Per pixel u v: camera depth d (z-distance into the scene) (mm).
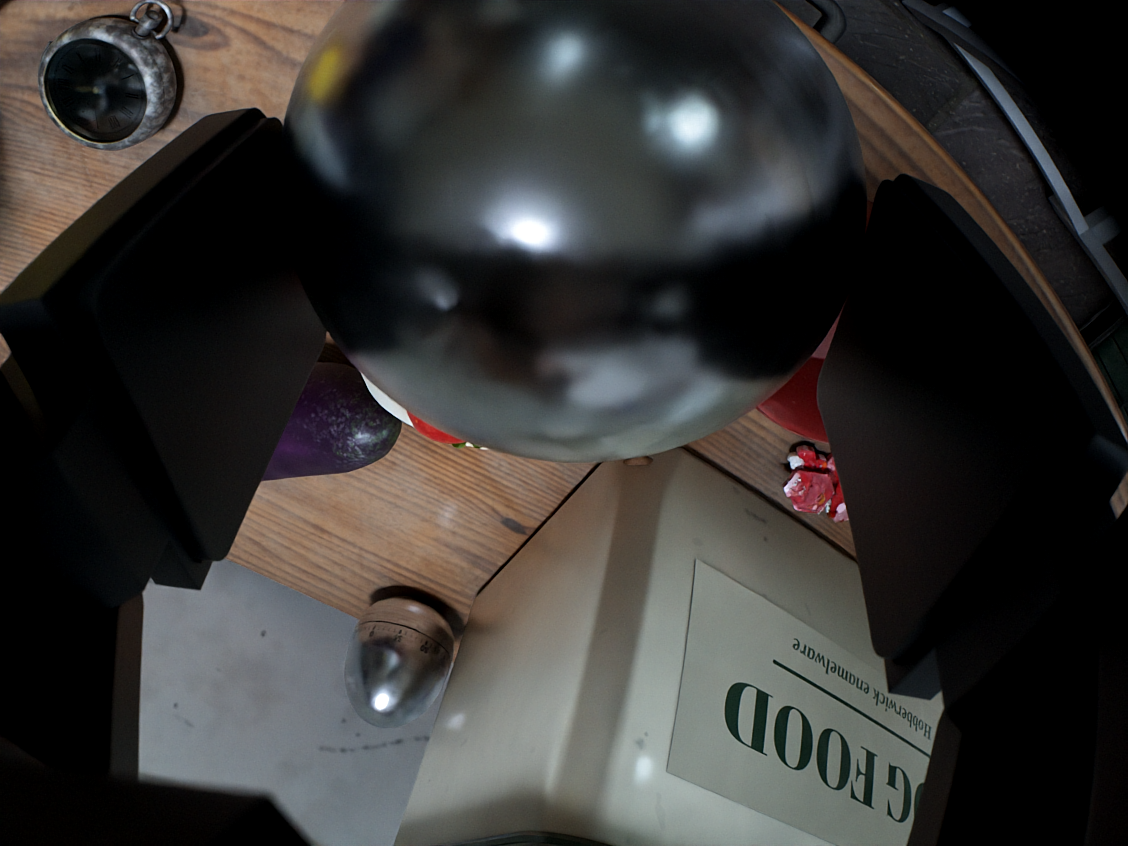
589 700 187
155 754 419
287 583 447
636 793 172
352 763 452
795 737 191
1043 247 458
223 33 139
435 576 375
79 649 51
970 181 91
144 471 50
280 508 367
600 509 228
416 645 371
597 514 228
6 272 256
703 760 180
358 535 365
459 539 335
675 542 206
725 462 224
